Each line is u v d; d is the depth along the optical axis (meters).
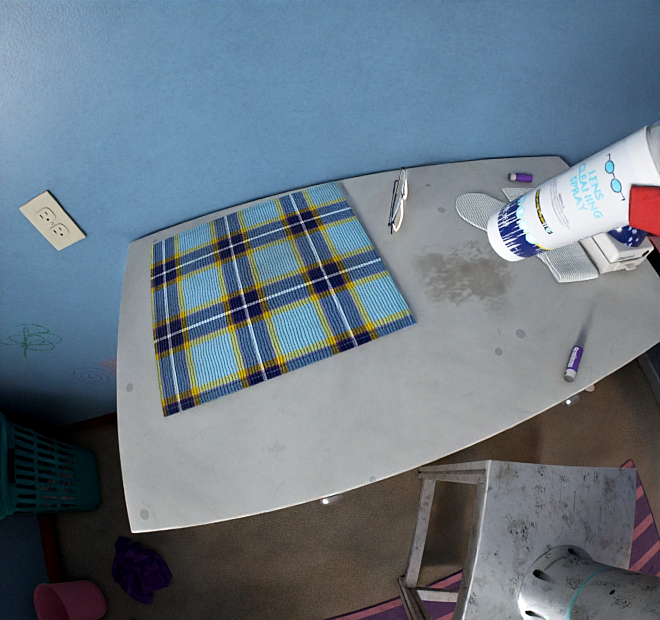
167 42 0.230
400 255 0.424
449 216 0.462
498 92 0.419
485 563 0.387
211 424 0.318
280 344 0.360
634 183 0.093
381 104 0.403
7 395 0.648
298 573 0.881
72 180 0.313
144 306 0.387
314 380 0.344
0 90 0.152
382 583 0.869
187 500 0.278
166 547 0.885
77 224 0.374
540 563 0.370
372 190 0.487
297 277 0.403
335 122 0.410
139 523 0.260
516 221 0.168
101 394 0.876
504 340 0.367
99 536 0.861
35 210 0.308
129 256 0.430
